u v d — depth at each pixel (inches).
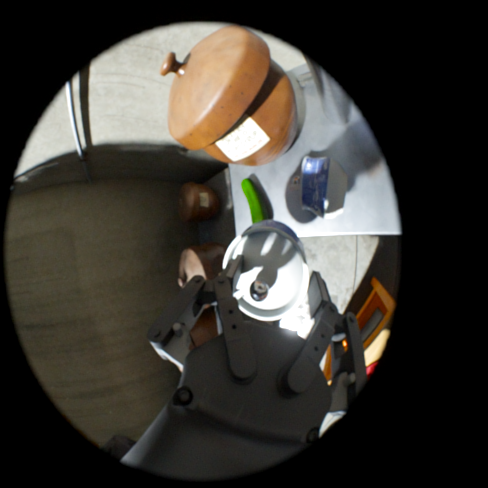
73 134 9.86
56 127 6.07
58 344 16.92
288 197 10.07
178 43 3.90
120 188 31.07
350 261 15.62
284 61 4.22
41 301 15.29
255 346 2.09
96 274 27.57
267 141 5.92
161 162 28.71
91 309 25.94
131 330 32.95
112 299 30.14
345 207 5.71
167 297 40.83
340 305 17.33
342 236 17.06
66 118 6.29
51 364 12.89
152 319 37.40
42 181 13.10
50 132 5.78
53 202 18.15
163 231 40.02
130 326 32.87
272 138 5.70
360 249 13.33
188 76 3.55
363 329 8.68
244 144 6.38
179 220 43.42
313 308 2.88
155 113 14.01
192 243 46.70
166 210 40.46
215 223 37.68
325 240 20.78
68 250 22.30
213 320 26.84
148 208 36.79
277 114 4.34
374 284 8.89
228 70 2.55
